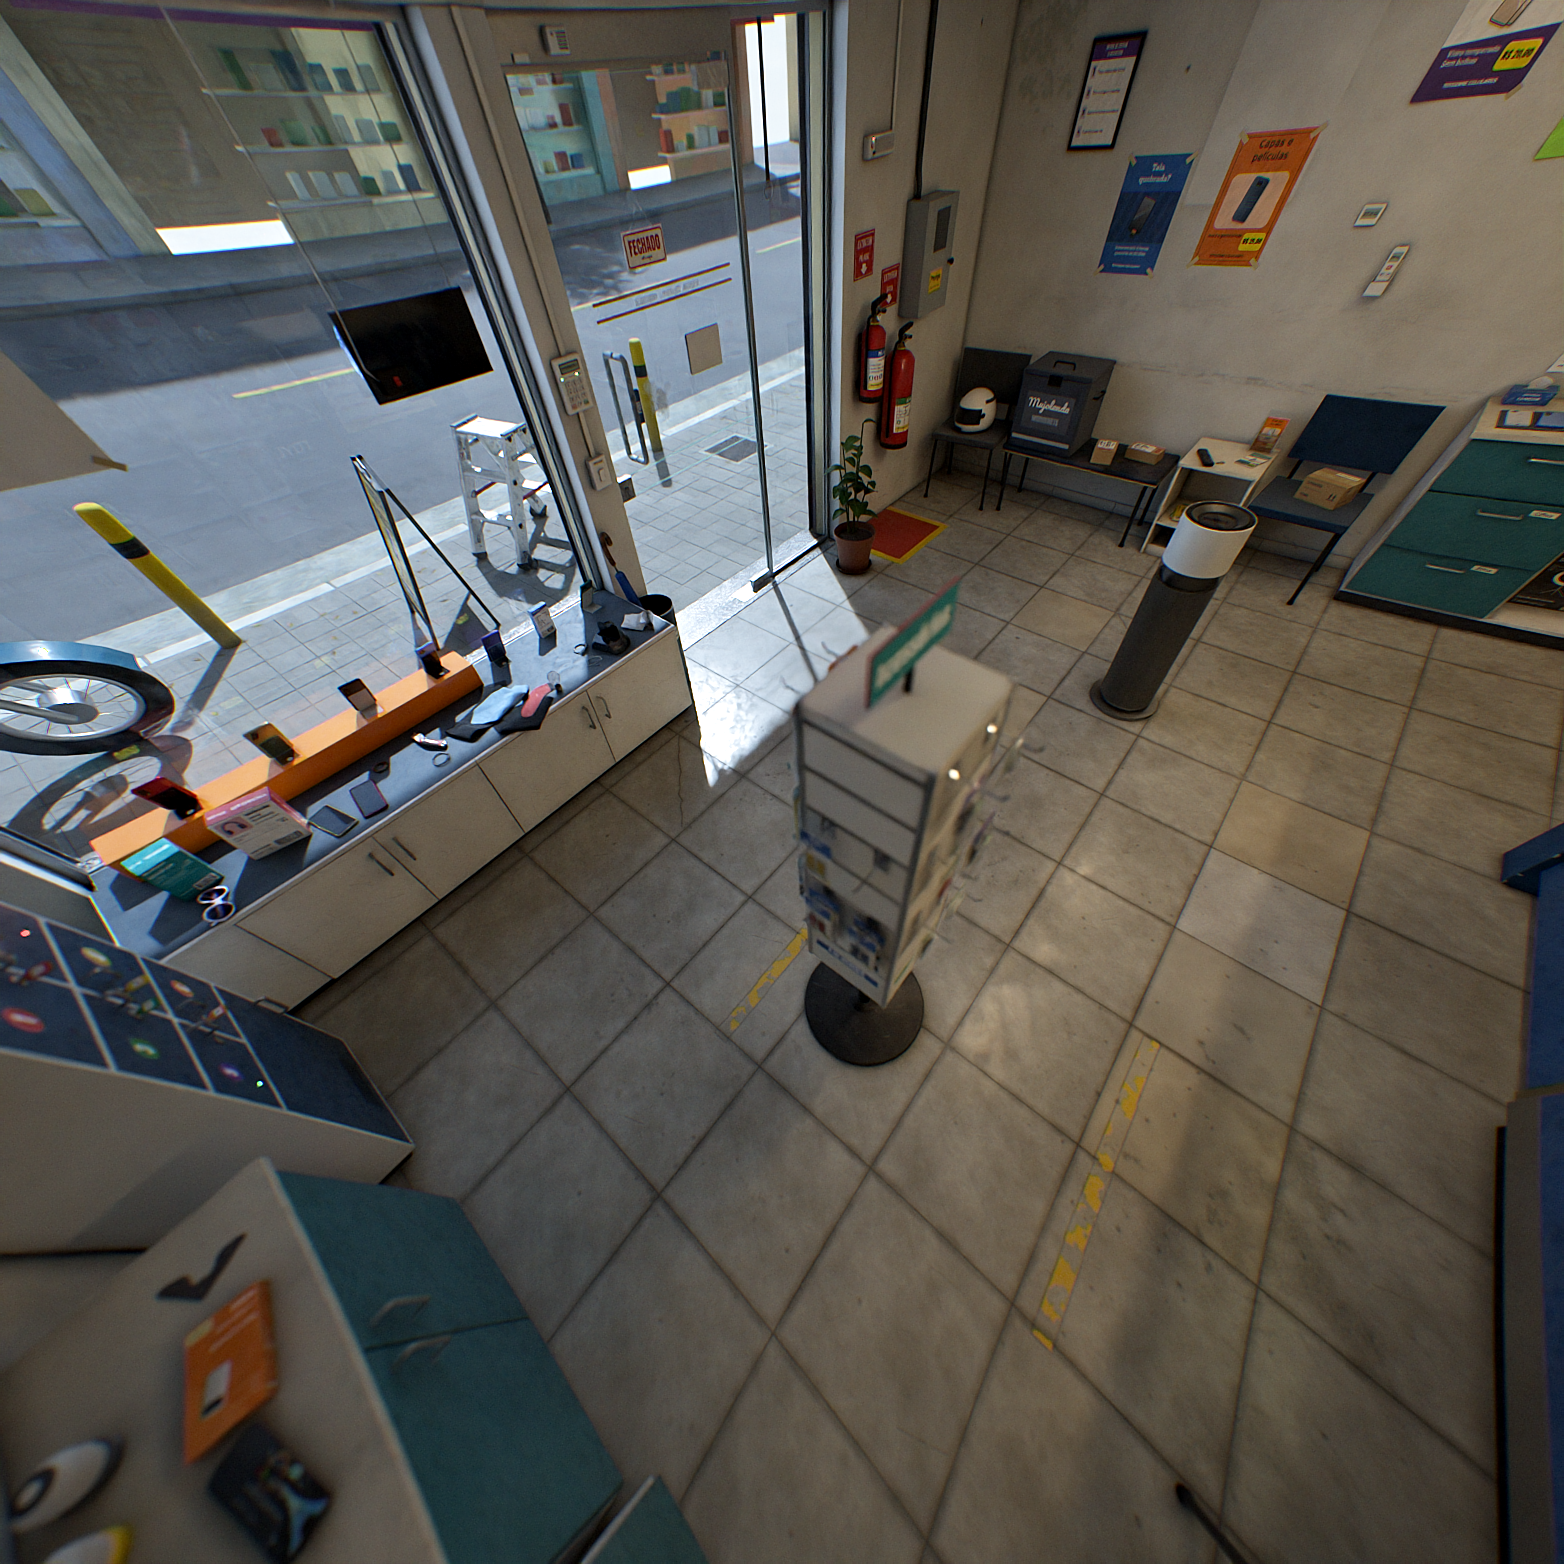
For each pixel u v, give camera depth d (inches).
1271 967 84.52
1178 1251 65.85
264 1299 40.48
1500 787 102.48
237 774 81.22
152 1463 37.30
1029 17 126.25
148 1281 42.14
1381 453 125.18
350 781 85.33
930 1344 61.96
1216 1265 65.18
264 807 74.13
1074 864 96.26
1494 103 103.27
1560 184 103.86
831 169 111.17
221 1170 54.37
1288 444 136.78
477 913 95.48
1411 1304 63.72
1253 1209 67.97
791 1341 62.49
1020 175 138.81
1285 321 126.68
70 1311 46.13
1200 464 135.19
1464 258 111.60
